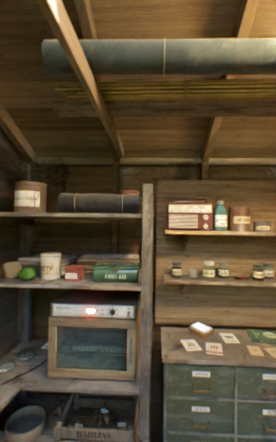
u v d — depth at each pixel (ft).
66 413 4.308
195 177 5.326
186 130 4.630
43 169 5.481
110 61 2.593
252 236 5.060
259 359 3.878
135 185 5.381
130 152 5.254
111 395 4.755
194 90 3.097
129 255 4.871
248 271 5.048
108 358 4.304
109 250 5.374
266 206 5.062
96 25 3.068
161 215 5.154
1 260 4.719
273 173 5.254
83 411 4.677
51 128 4.688
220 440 3.850
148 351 3.600
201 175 5.241
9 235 4.963
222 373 3.872
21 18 3.023
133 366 3.800
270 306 5.013
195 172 5.329
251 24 2.812
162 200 5.160
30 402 4.935
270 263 4.819
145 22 3.021
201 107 3.448
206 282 4.506
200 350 4.134
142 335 3.609
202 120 4.397
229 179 5.293
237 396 3.870
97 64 2.620
